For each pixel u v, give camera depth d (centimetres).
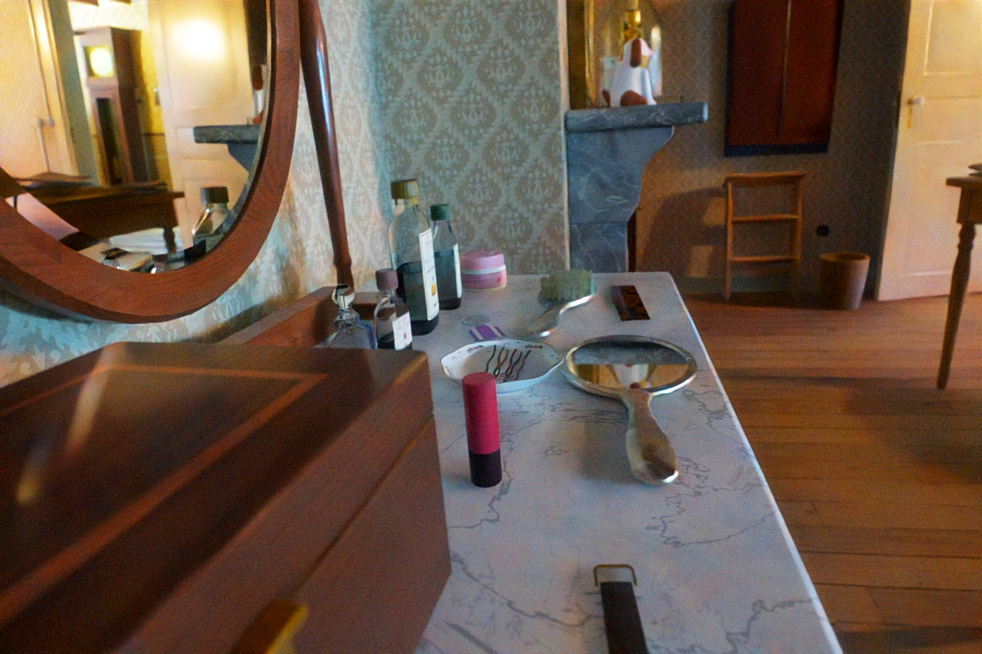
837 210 323.1
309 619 14.3
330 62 81.5
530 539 28.3
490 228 102.4
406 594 20.3
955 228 298.1
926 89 275.3
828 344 253.2
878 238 323.3
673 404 41.4
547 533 28.6
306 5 59.6
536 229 100.9
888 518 138.6
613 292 71.5
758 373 228.7
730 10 295.8
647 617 23.1
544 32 90.9
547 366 46.6
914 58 270.5
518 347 50.4
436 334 61.0
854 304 295.6
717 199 333.9
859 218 322.1
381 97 98.9
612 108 94.6
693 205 337.4
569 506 30.7
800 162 319.3
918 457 162.8
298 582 14.1
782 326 280.7
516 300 72.0
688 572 25.3
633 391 42.0
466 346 50.2
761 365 236.3
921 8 263.9
